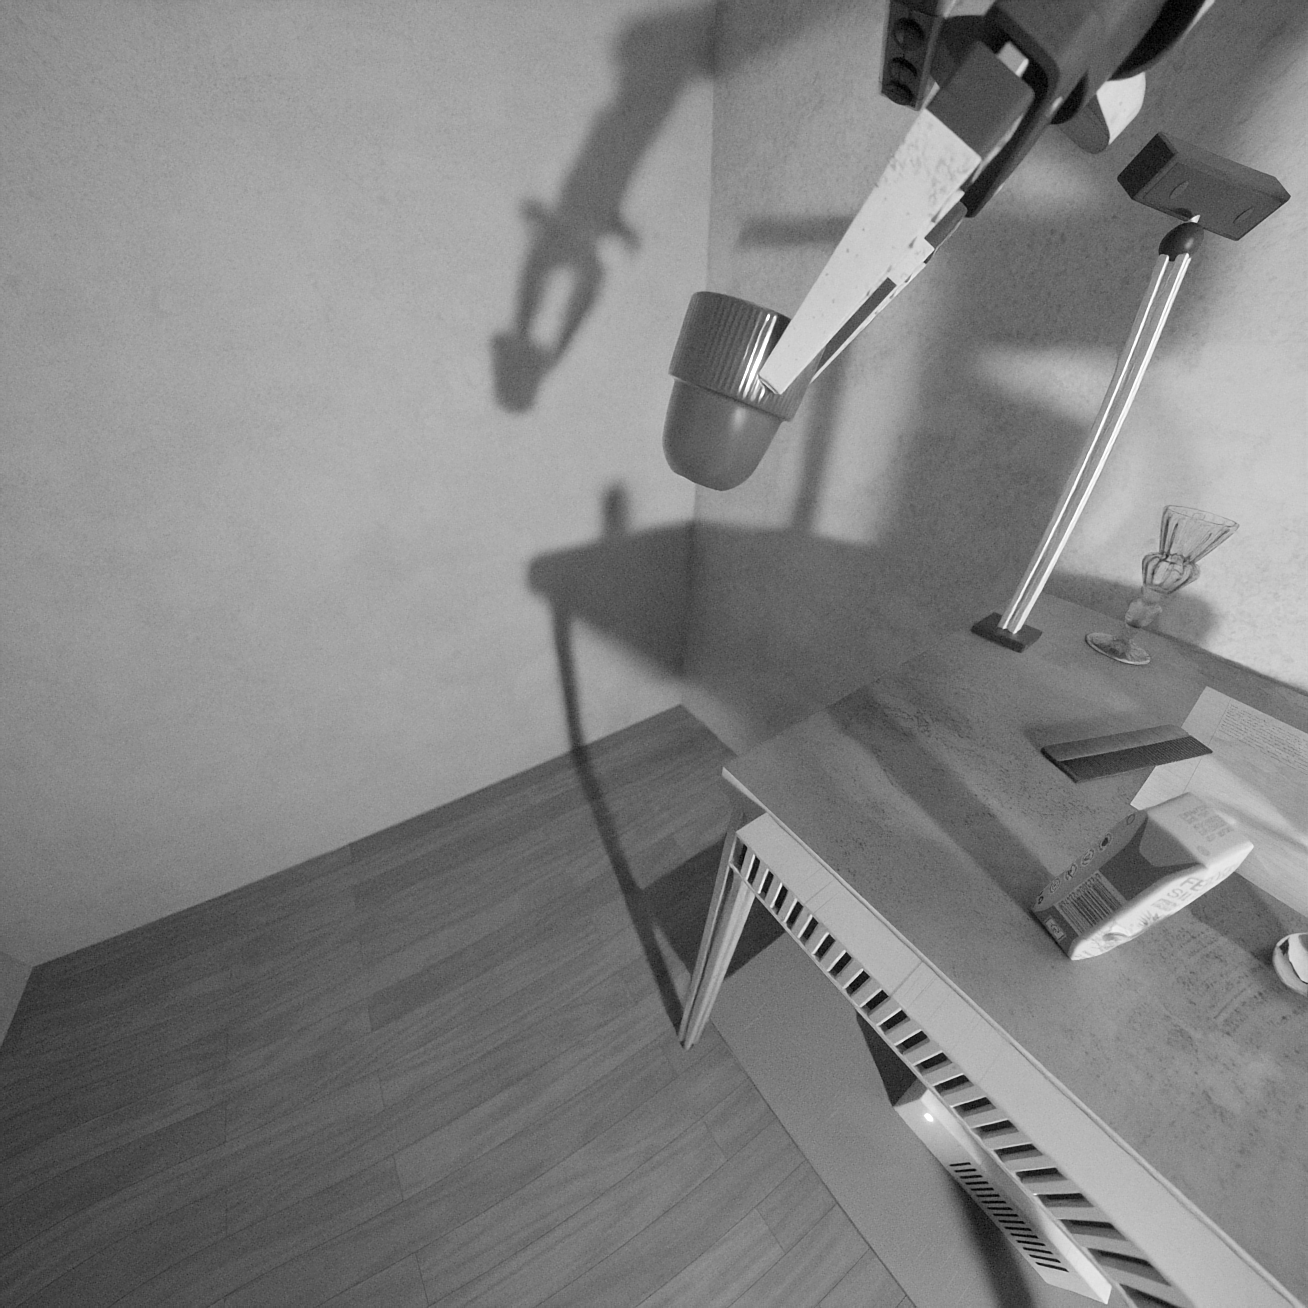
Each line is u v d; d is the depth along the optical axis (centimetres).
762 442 23.6
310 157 56.2
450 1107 77.7
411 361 78.6
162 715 84.8
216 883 110.7
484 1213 64.5
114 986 90.4
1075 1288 37.7
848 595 95.8
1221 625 45.8
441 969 99.6
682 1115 76.6
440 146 63.4
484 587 110.5
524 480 101.9
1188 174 21.8
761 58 66.5
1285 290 33.0
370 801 125.0
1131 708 36.9
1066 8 9.4
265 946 102.3
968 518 69.7
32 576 62.5
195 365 62.4
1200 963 19.1
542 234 77.9
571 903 113.2
